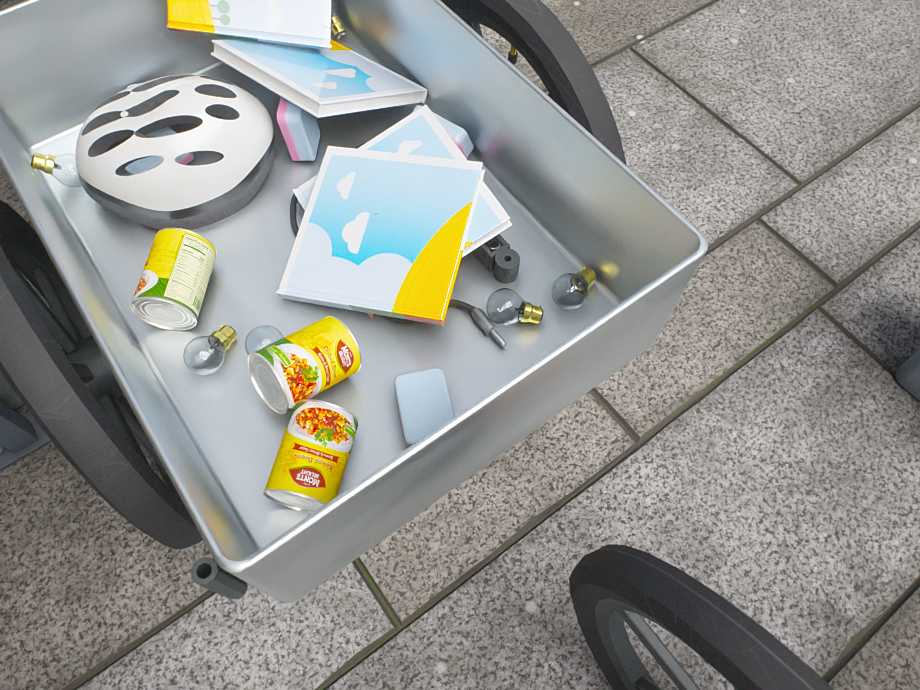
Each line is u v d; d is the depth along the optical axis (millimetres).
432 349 818
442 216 815
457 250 797
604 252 822
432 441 563
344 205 850
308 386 718
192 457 675
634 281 801
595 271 863
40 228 660
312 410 700
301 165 954
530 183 880
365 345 820
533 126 802
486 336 828
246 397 785
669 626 540
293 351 714
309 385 718
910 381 1085
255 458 751
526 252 888
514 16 791
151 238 891
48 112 941
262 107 890
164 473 947
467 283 864
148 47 962
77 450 612
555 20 786
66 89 933
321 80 889
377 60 1058
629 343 743
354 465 749
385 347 819
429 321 788
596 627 784
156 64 988
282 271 869
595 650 825
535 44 785
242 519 718
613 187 736
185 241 802
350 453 755
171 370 801
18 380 589
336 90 874
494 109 855
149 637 921
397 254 812
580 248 864
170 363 805
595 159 736
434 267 796
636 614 691
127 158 817
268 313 839
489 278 868
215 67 1047
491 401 581
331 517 546
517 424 701
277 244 889
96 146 833
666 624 543
